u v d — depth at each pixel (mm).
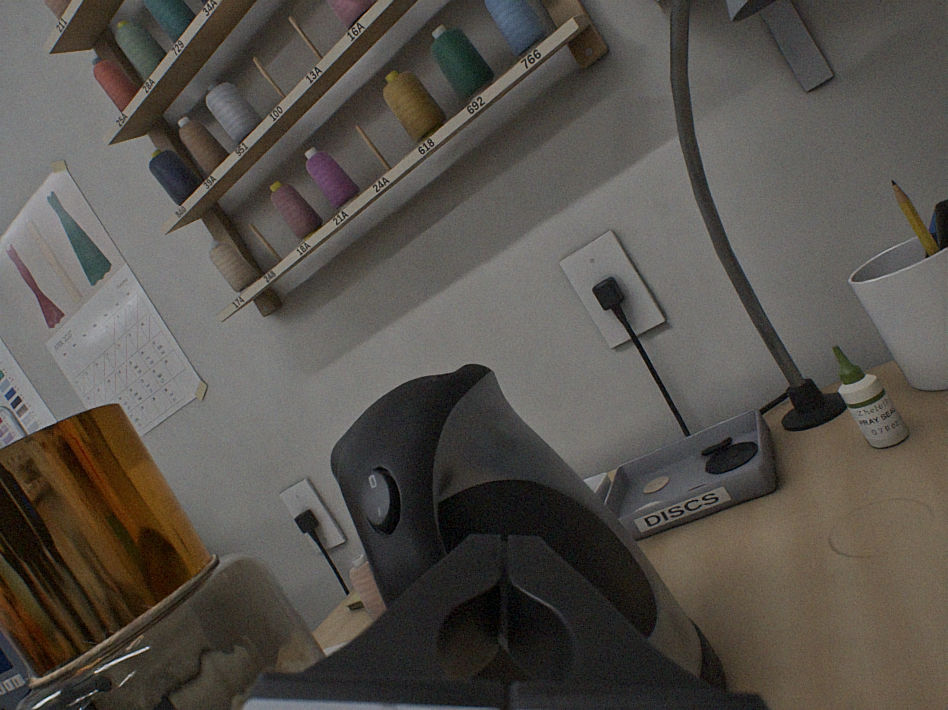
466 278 802
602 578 316
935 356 495
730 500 520
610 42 657
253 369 998
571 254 731
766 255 656
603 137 686
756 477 507
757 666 351
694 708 107
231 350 1006
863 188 606
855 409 478
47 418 1261
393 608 146
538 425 822
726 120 635
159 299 1037
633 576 331
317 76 703
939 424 466
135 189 987
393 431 298
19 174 1085
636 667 129
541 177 726
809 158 616
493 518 305
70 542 318
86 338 1140
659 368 735
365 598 715
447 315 829
